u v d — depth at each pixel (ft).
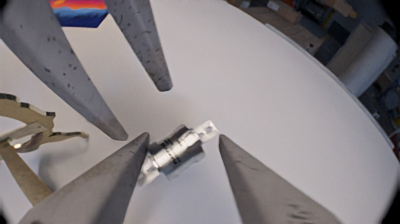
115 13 0.292
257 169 0.251
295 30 6.127
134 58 0.967
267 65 1.301
